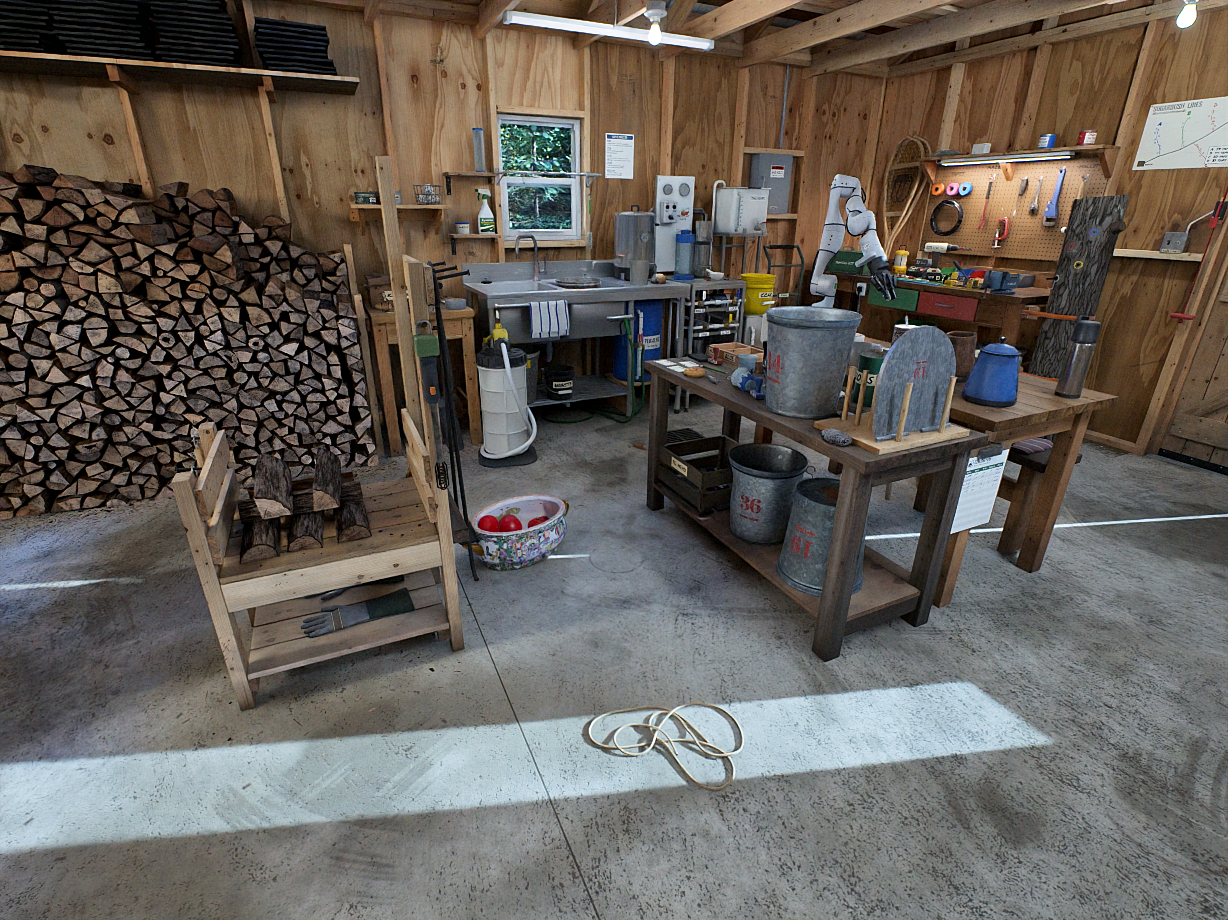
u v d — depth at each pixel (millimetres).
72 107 2913
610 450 3616
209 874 1288
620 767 1554
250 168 3303
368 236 3669
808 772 1543
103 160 3031
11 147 2870
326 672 1864
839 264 4825
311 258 3252
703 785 1499
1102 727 1680
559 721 1694
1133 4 3358
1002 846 1360
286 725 1669
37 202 2393
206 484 1526
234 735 1634
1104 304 3731
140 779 1502
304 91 3270
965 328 4588
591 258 4325
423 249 3828
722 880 1290
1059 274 3335
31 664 1877
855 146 4952
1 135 2841
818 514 1935
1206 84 3139
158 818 1406
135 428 2826
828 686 1826
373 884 1275
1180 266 3363
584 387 4197
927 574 2004
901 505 2964
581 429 3959
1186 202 3294
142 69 2739
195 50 2783
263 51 2852
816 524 1947
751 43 4081
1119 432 3766
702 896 1259
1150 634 2057
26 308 2494
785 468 2406
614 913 1227
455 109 3627
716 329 4623
